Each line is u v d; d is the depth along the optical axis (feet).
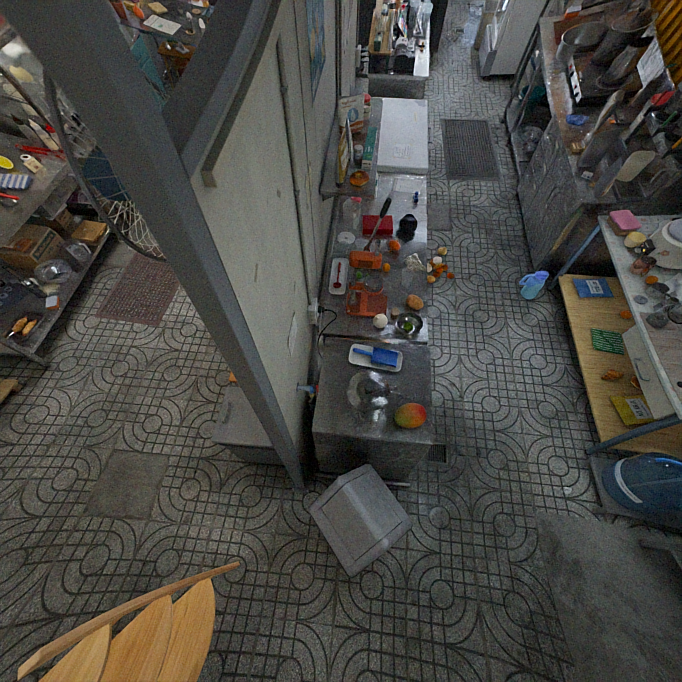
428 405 5.871
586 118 10.359
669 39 11.110
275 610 6.975
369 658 6.671
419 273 7.550
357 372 5.664
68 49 1.266
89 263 10.521
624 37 10.665
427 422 5.728
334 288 7.327
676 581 7.452
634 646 6.993
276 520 7.738
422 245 7.954
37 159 9.432
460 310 10.536
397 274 7.535
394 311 6.841
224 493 8.002
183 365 9.581
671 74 10.548
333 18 6.058
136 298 10.648
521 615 7.010
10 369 9.509
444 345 9.937
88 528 7.685
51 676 4.169
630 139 9.707
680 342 6.952
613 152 9.508
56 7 1.201
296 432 6.016
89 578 7.293
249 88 2.353
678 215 8.646
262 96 2.820
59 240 10.711
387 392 5.393
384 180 9.066
